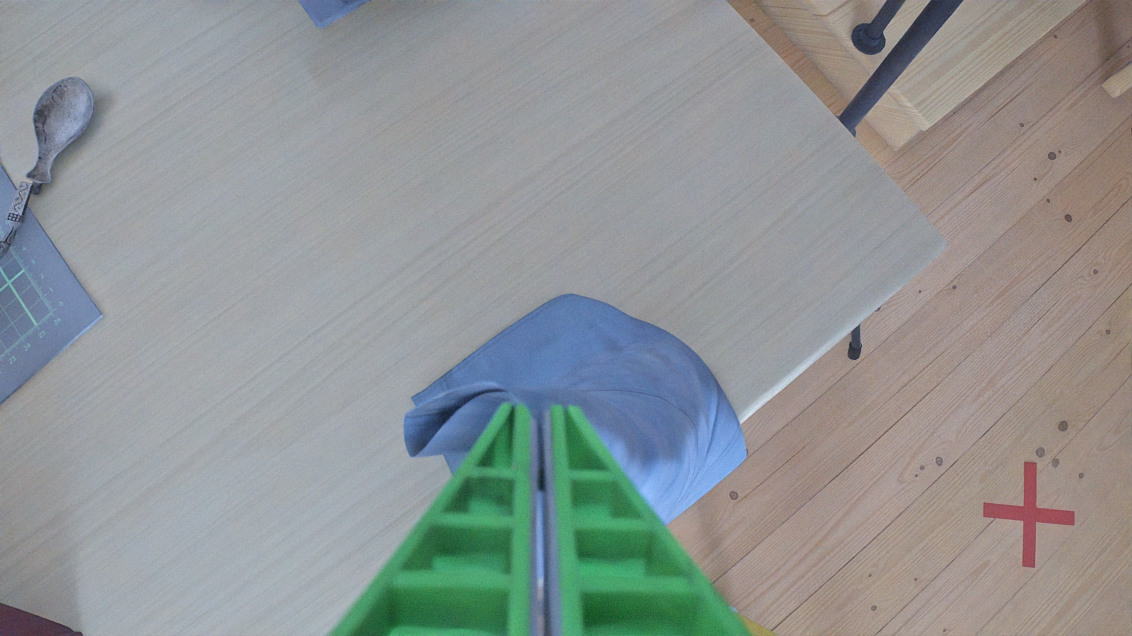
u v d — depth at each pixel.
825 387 1.248
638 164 0.381
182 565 0.328
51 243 0.361
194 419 0.344
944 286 1.297
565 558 0.074
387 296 0.361
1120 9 1.465
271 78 0.389
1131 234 1.335
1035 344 1.276
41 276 0.357
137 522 0.332
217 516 0.334
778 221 0.376
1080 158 1.370
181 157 0.377
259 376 0.350
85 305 0.354
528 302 0.362
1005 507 1.204
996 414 1.243
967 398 1.249
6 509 0.331
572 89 0.391
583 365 0.330
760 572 1.172
